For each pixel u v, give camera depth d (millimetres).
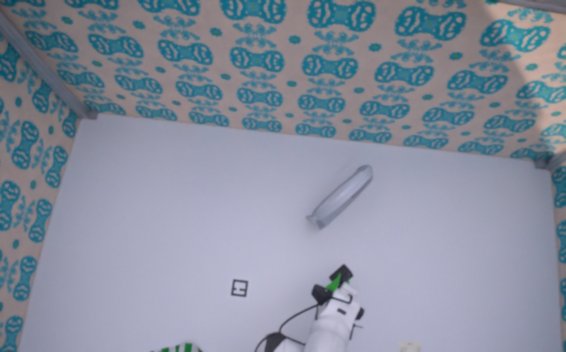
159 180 1337
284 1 800
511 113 1082
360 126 1270
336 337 819
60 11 904
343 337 841
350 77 1021
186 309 1197
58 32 984
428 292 1208
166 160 1361
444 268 1232
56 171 1301
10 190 1079
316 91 1104
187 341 1167
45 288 1219
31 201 1182
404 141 1334
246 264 1240
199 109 1296
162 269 1238
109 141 1386
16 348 1145
